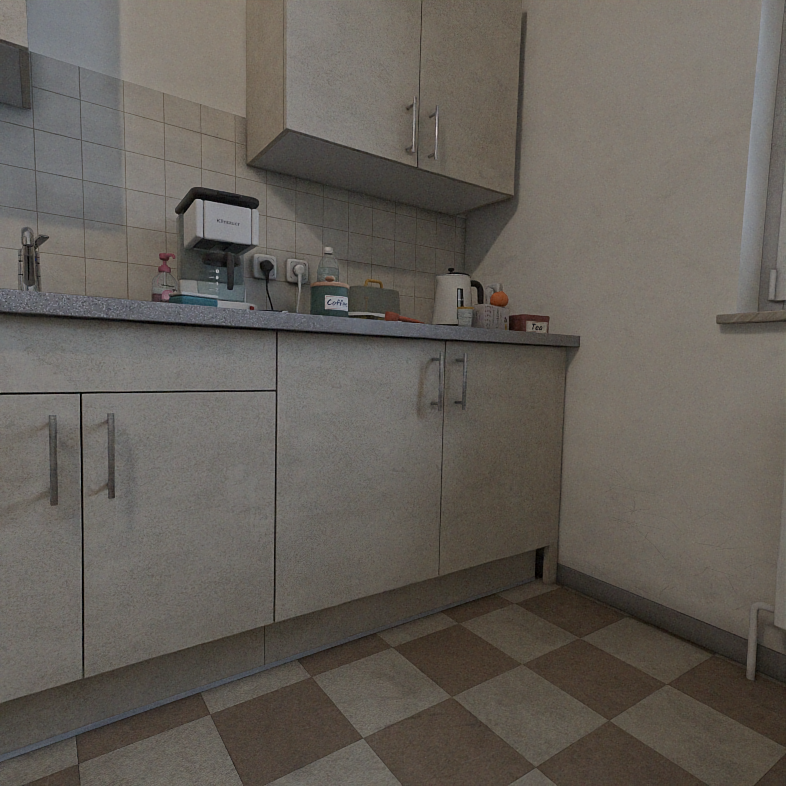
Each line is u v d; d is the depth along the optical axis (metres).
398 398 1.431
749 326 1.389
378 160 1.654
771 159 1.455
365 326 1.310
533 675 1.330
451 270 1.871
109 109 1.490
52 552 0.993
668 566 1.579
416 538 1.501
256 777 0.991
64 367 0.983
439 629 1.545
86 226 1.476
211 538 1.162
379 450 1.406
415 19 1.663
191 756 1.040
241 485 1.193
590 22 1.767
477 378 1.597
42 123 1.406
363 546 1.398
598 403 1.761
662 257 1.575
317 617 1.406
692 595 1.524
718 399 1.454
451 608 1.679
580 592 1.823
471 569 1.730
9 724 1.031
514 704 1.215
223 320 1.107
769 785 1.010
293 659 1.371
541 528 1.822
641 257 1.628
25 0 1.109
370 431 1.385
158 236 1.582
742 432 1.407
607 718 1.178
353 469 1.363
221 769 1.009
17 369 0.943
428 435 1.501
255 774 0.998
